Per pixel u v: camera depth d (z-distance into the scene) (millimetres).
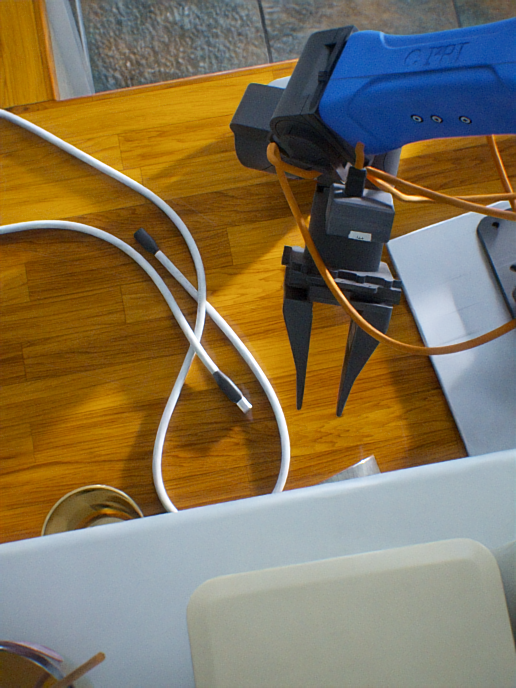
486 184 1074
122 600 575
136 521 587
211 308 1042
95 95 1095
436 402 1028
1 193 1073
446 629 441
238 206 1070
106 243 1062
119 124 1088
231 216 1068
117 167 1078
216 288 1052
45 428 1024
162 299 1050
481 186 1073
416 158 1080
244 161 927
